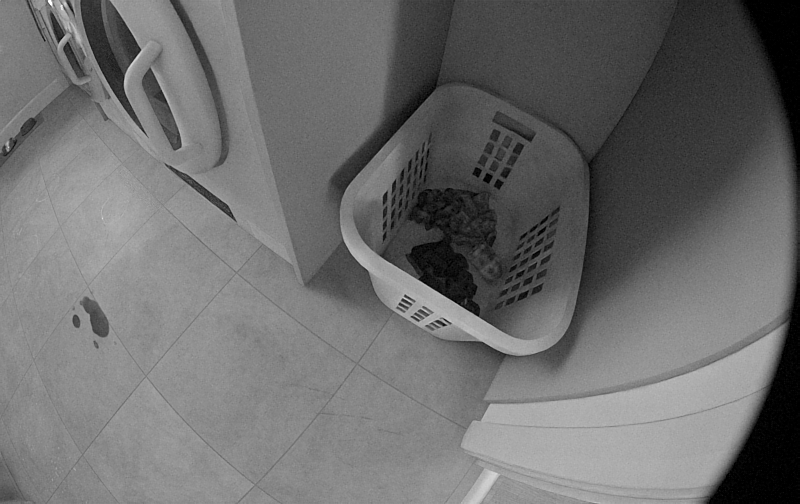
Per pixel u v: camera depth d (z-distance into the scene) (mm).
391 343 557
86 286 619
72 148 961
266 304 608
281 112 276
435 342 552
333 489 396
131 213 748
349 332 573
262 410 487
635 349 171
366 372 527
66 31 419
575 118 495
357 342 561
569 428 202
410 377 517
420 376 516
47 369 475
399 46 406
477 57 569
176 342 556
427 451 430
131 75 211
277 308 603
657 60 241
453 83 592
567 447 181
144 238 701
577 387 236
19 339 504
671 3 141
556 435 214
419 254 642
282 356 548
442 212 657
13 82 972
